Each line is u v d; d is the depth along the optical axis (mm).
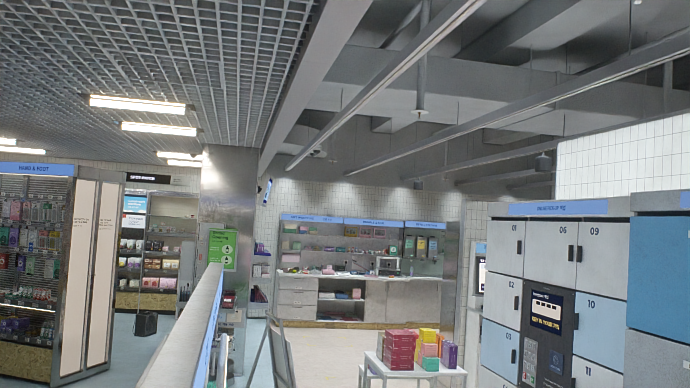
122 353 6524
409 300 9403
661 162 2741
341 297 9066
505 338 3173
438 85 4687
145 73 3147
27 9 2200
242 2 1974
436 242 9879
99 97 3804
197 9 2062
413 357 3785
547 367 2734
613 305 2293
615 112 5020
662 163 2734
